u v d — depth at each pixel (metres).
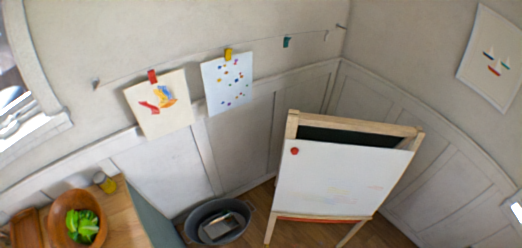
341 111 1.399
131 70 0.571
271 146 1.375
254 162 1.405
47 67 0.365
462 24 0.464
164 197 1.087
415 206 1.083
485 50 0.410
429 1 0.542
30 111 0.423
